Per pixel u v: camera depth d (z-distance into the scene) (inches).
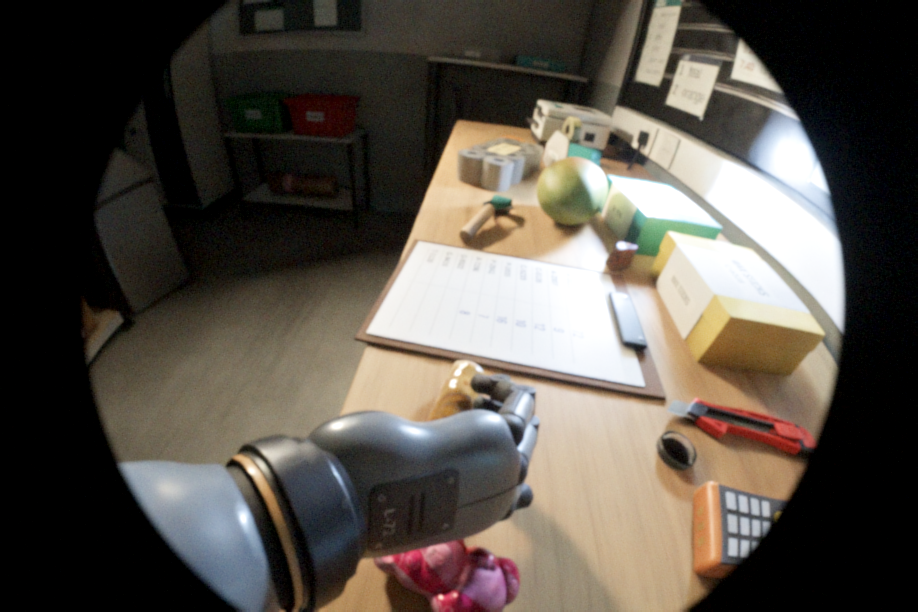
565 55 75.48
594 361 13.79
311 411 48.76
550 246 21.89
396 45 76.37
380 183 99.20
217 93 83.61
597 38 65.61
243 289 68.71
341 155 94.45
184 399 46.93
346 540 3.99
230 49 76.27
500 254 20.08
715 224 21.02
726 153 28.10
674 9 32.69
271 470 3.93
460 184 29.37
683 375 13.90
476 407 9.85
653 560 8.18
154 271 60.14
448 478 5.41
